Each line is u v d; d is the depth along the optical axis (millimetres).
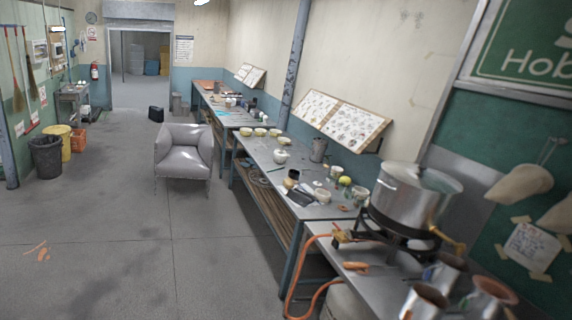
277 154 2366
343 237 1352
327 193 1907
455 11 1438
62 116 4828
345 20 2262
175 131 3452
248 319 1857
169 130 3445
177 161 3058
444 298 994
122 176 3561
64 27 4816
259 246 2491
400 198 1250
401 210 1255
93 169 3705
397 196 1260
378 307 1113
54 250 2359
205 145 3036
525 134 1071
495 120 1165
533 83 1042
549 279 1003
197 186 3401
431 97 1560
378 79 1928
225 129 3337
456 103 1315
